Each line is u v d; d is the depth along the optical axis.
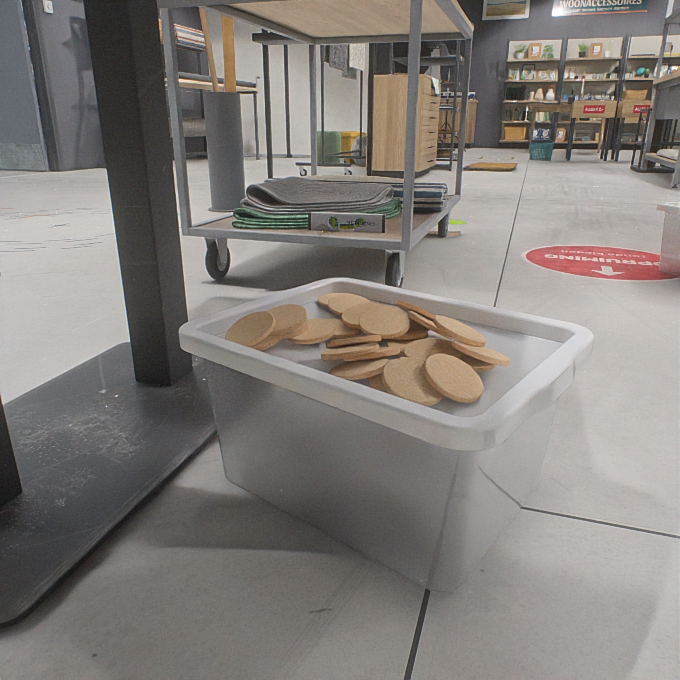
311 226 1.694
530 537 0.699
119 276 1.875
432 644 0.555
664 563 0.658
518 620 0.582
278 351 0.724
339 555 0.669
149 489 0.767
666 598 0.610
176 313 1.053
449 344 0.684
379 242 1.539
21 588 0.603
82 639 0.559
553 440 0.913
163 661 0.537
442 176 5.412
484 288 1.751
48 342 1.312
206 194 4.010
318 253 2.213
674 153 4.833
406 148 1.435
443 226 2.464
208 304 1.589
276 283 1.799
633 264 2.053
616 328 1.413
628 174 5.683
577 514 0.740
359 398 0.547
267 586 0.624
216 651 0.547
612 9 10.297
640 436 0.925
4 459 0.722
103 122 0.920
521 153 9.567
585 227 2.782
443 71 9.522
